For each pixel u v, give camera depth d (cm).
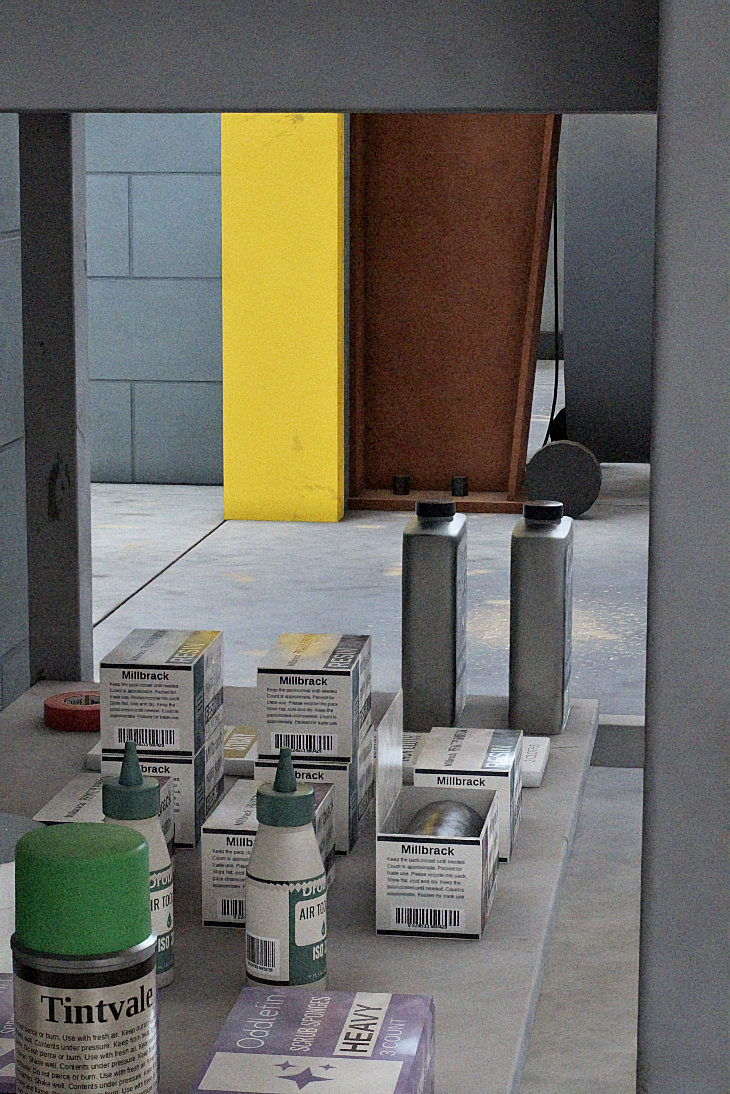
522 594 209.8
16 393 243.6
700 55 44.8
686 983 47.8
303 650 180.7
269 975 147.5
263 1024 126.9
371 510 462.0
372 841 180.6
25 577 248.5
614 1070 191.4
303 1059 122.2
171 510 461.5
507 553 417.1
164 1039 141.7
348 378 459.4
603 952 218.5
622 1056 194.2
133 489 487.2
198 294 486.0
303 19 51.2
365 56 51.1
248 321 444.4
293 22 51.2
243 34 51.4
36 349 226.9
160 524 445.8
